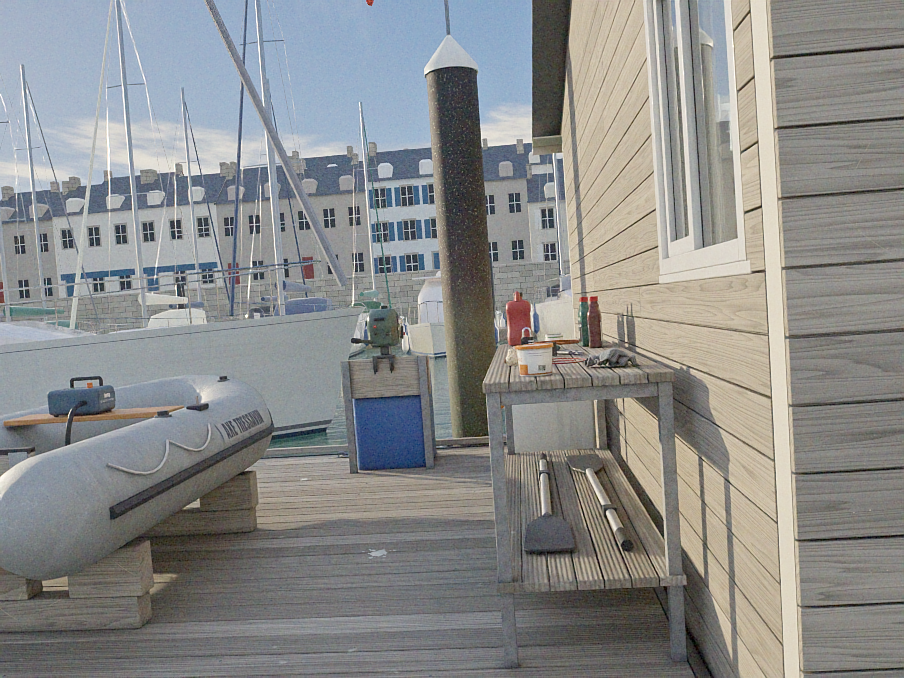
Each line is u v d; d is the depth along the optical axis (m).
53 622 2.853
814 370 1.419
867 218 1.397
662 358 2.708
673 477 2.253
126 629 2.831
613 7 3.280
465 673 2.314
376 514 4.207
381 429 5.371
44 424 3.969
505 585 2.301
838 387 1.417
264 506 4.563
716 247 1.880
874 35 1.377
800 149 1.400
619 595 2.828
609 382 2.243
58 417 3.687
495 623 2.661
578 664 2.320
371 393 5.321
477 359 6.152
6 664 2.592
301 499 4.676
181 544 3.890
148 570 2.879
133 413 3.641
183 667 2.485
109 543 2.533
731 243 1.747
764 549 1.652
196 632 2.762
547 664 2.333
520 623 2.646
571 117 5.765
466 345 6.146
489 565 3.258
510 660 2.323
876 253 1.399
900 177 1.388
